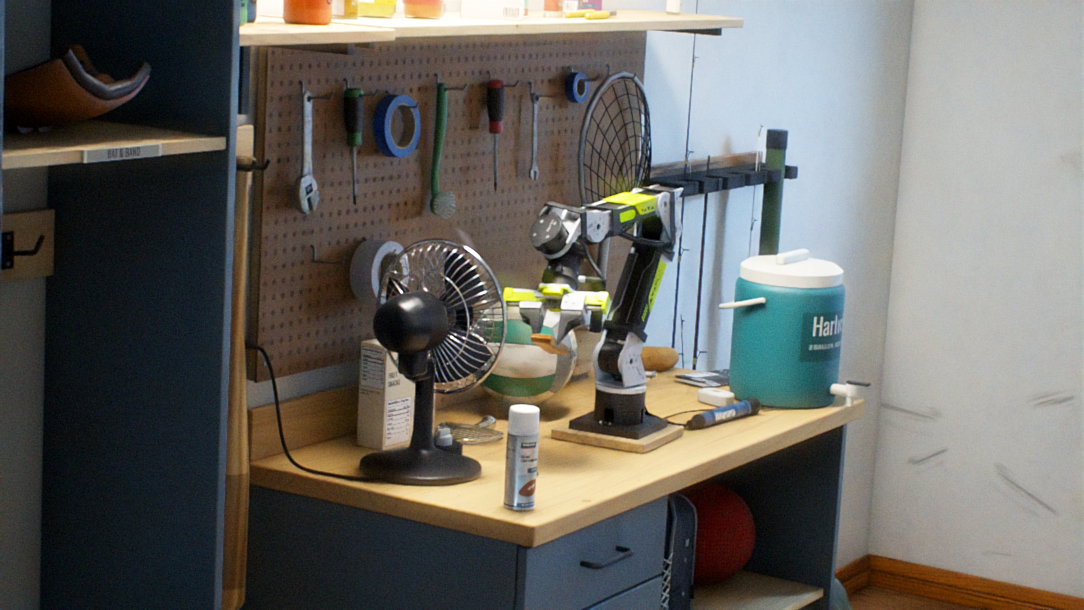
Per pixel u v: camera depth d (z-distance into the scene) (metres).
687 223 4.929
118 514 3.344
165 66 3.195
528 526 3.558
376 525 3.722
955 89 6.111
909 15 6.128
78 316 3.339
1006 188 6.068
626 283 4.157
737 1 5.232
